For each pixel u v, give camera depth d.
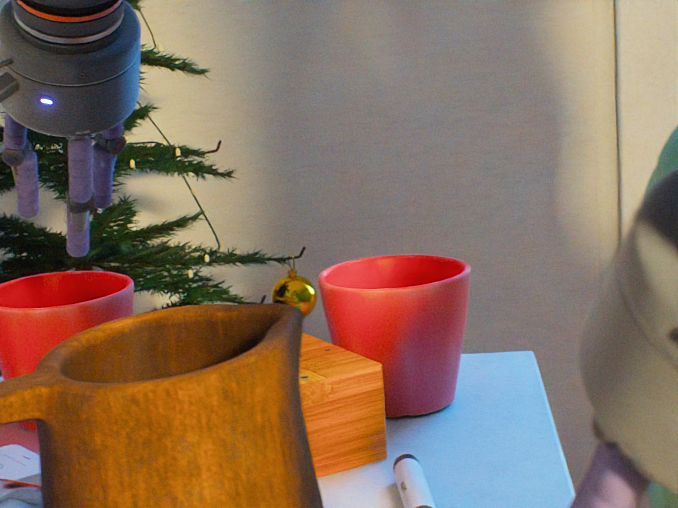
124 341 0.674
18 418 0.600
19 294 1.123
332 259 1.862
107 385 0.591
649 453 0.385
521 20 1.789
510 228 1.844
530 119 1.814
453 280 1.041
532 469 0.951
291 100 1.822
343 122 1.825
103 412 0.589
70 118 0.875
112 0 0.862
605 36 1.907
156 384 0.586
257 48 1.810
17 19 0.859
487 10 1.788
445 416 1.060
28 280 1.129
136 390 0.585
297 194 1.846
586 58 1.795
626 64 1.892
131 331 0.675
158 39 1.813
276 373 0.613
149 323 0.677
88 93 0.866
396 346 1.038
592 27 1.787
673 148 0.688
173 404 0.586
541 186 1.831
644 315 0.372
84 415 0.593
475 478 0.943
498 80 1.805
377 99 1.817
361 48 1.804
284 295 1.620
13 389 0.601
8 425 1.101
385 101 1.817
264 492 0.607
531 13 1.787
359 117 1.822
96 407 0.590
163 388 0.585
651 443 0.383
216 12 1.803
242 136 1.834
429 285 1.029
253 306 0.669
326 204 1.847
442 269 1.109
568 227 1.841
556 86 1.804
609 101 1.925
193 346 0.680
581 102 1.807
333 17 1.798
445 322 1.045
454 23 1.793
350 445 0.968
